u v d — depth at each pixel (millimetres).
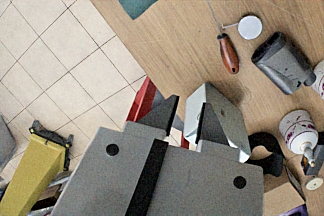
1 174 2465
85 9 1286
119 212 87
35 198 1552
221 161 109
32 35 1417
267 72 388
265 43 387
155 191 96
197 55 429
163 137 131
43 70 1557
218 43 411
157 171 98
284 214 597
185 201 93
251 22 370
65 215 84
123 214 87
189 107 429
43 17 1341
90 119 1739
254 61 388
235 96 465
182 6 384
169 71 455
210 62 433
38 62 1526
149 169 99
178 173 103
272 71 383
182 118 513
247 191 98
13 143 2006
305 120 429
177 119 1310
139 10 263
